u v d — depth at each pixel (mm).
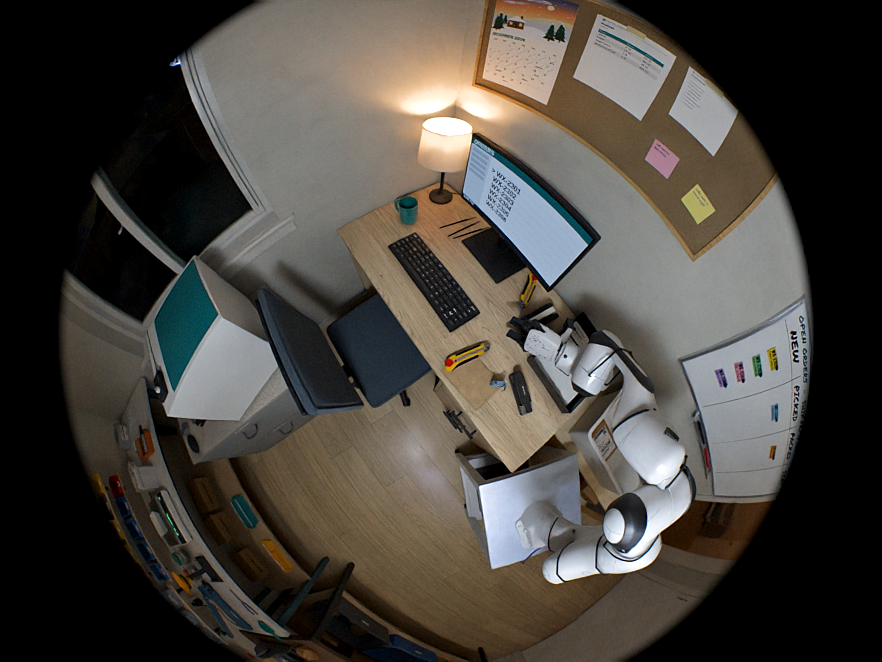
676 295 448
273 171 529
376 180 859
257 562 698
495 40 301
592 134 387
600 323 818
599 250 646
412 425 1420
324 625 389
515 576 1072
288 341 581
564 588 981
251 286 851
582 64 219
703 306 364
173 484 427
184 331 408
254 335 580
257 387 719
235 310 569
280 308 638
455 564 1119
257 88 240
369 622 611
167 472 417
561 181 604
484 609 946
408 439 1392
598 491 820
